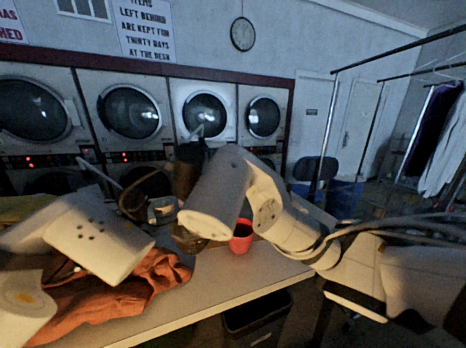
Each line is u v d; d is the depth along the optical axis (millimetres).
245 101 2198
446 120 917
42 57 1432
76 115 1627
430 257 183
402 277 193
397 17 2531
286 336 1016
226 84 2044
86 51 1540
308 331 1042
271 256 559
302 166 1482
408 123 3282
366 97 2932
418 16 2503
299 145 2885
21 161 1631
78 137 1721
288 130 2576
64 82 1546
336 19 2265
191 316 391
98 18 1486
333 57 2447
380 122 3283
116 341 338
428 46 2907
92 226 182
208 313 409
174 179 206
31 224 163
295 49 2211
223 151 210
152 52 1705
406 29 2714
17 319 140
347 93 2767
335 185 1883
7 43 1341
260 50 2063
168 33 1697
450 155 1045
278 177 233
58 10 1392
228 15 1825
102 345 331
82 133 1721
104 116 1695
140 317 380
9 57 1369
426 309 174
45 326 323
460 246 156
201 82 1941
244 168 202
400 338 1012
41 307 165
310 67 2375
